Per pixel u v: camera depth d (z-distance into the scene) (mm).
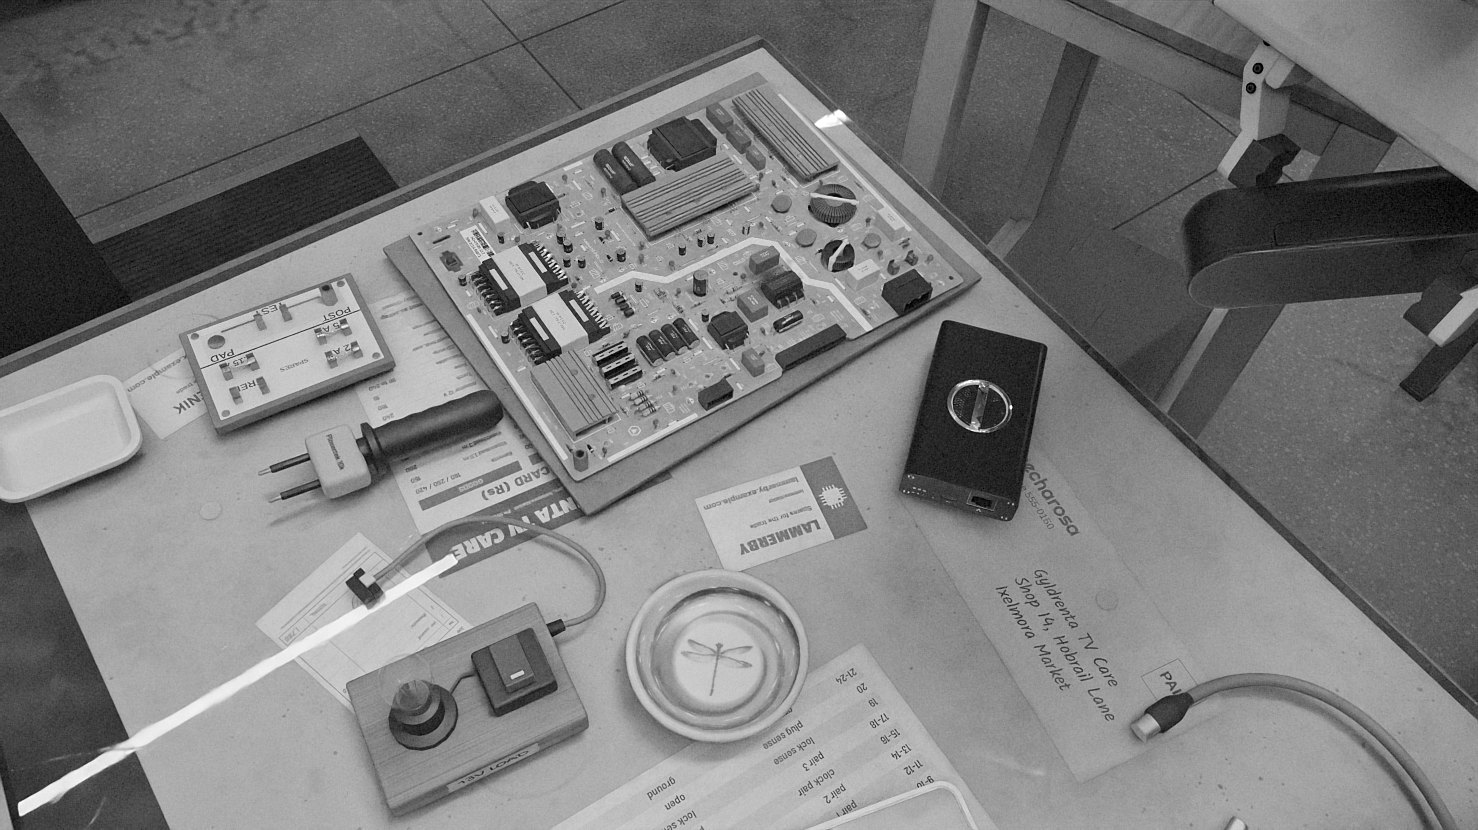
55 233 1411
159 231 1847
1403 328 1850
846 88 2102
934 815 584
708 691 628
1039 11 976
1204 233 394
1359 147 890
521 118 2024
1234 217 390
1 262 1303
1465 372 1807
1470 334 1650
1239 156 401
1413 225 373
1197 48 913
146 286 1786
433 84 2062
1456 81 338
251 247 1838
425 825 603
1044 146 1629
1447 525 1655
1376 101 355
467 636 626
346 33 2125
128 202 1880
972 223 1935
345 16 2150
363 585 656
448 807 609
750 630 648
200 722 628
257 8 2152
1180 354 1482
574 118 891
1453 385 1792
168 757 617
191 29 2112
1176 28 914
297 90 2038
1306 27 364
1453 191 376
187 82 2037
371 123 2002
